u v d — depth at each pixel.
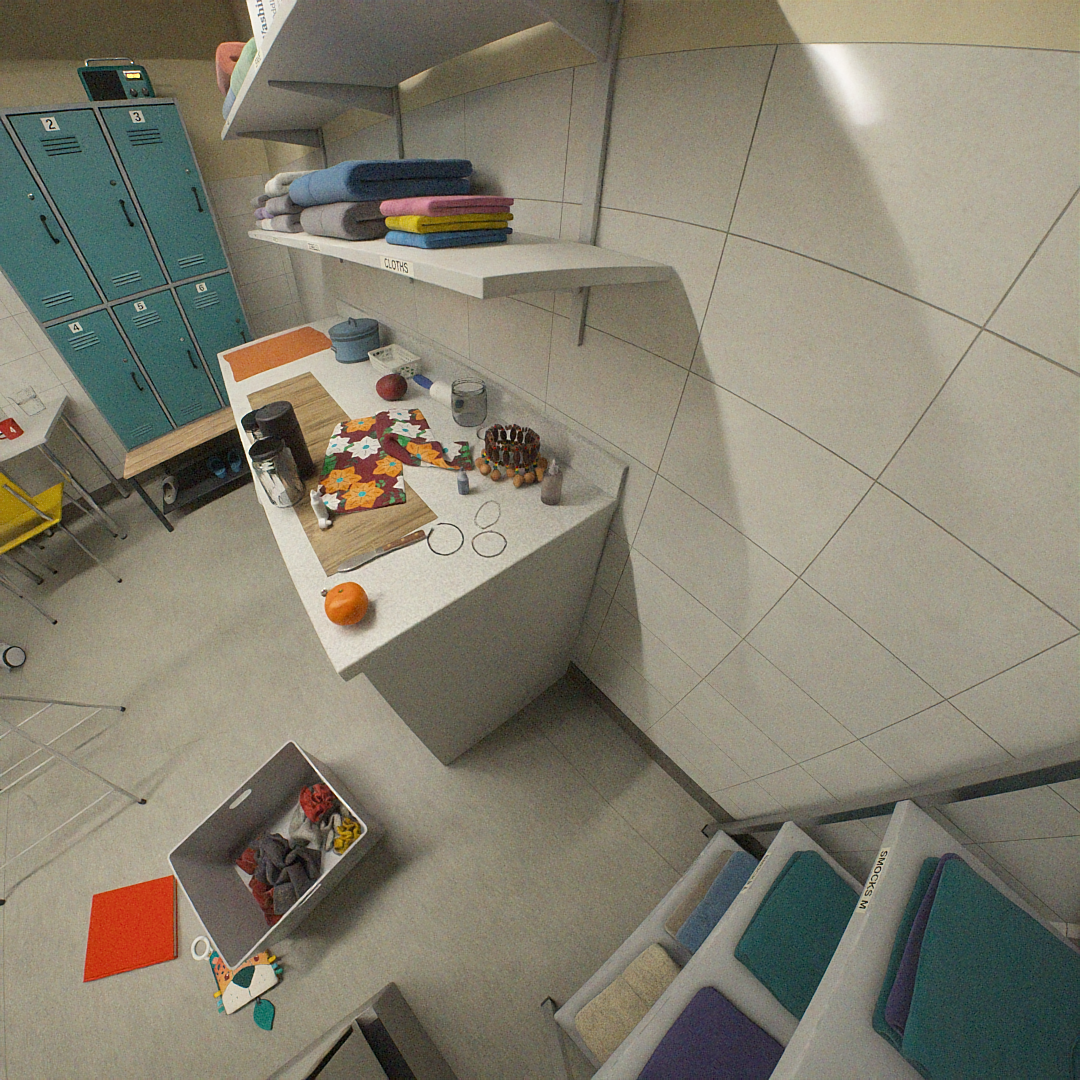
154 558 1.626
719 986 0.479
